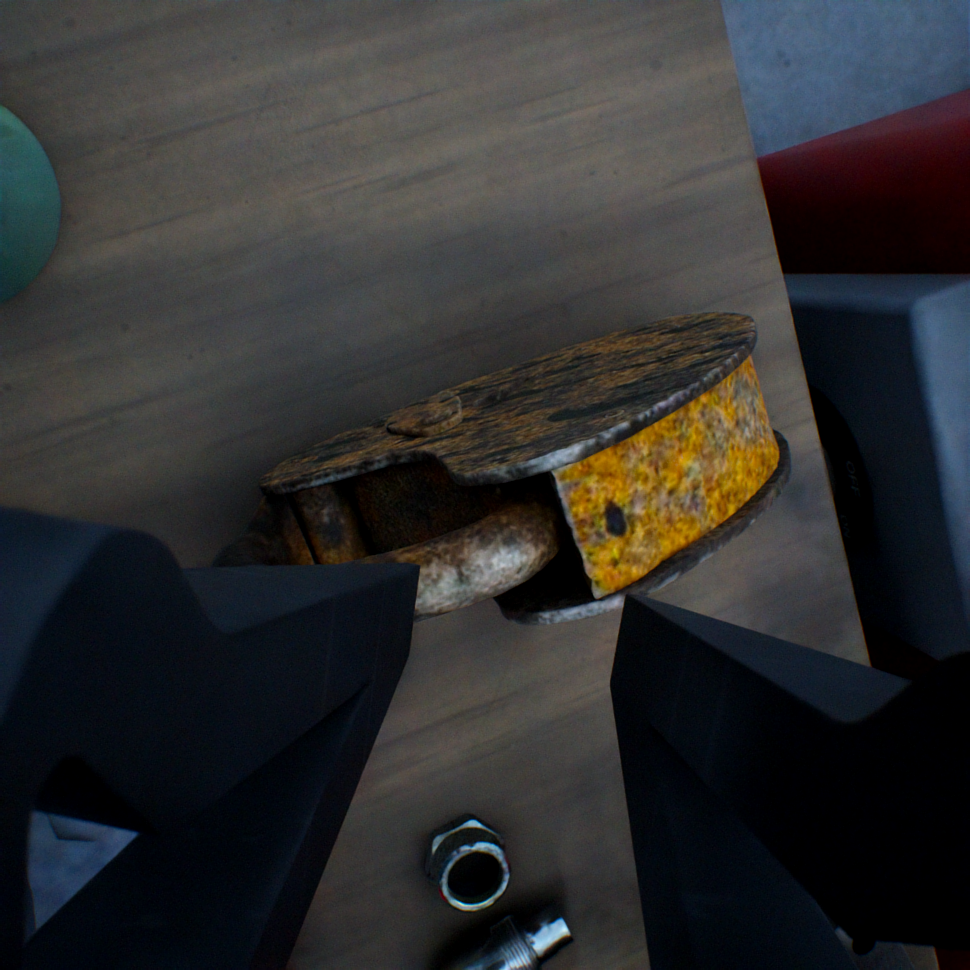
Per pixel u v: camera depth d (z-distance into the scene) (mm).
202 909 74
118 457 223
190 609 51
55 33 206
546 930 257
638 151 240
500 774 260
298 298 227
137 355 220
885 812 50
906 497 323
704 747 78
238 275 223
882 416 320
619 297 245
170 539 229
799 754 61
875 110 1230
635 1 234
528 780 262
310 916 254
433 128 227
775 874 83
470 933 266
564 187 237
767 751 66
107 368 219
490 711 256
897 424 314
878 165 344
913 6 1219
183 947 72
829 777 57
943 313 291
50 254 212
